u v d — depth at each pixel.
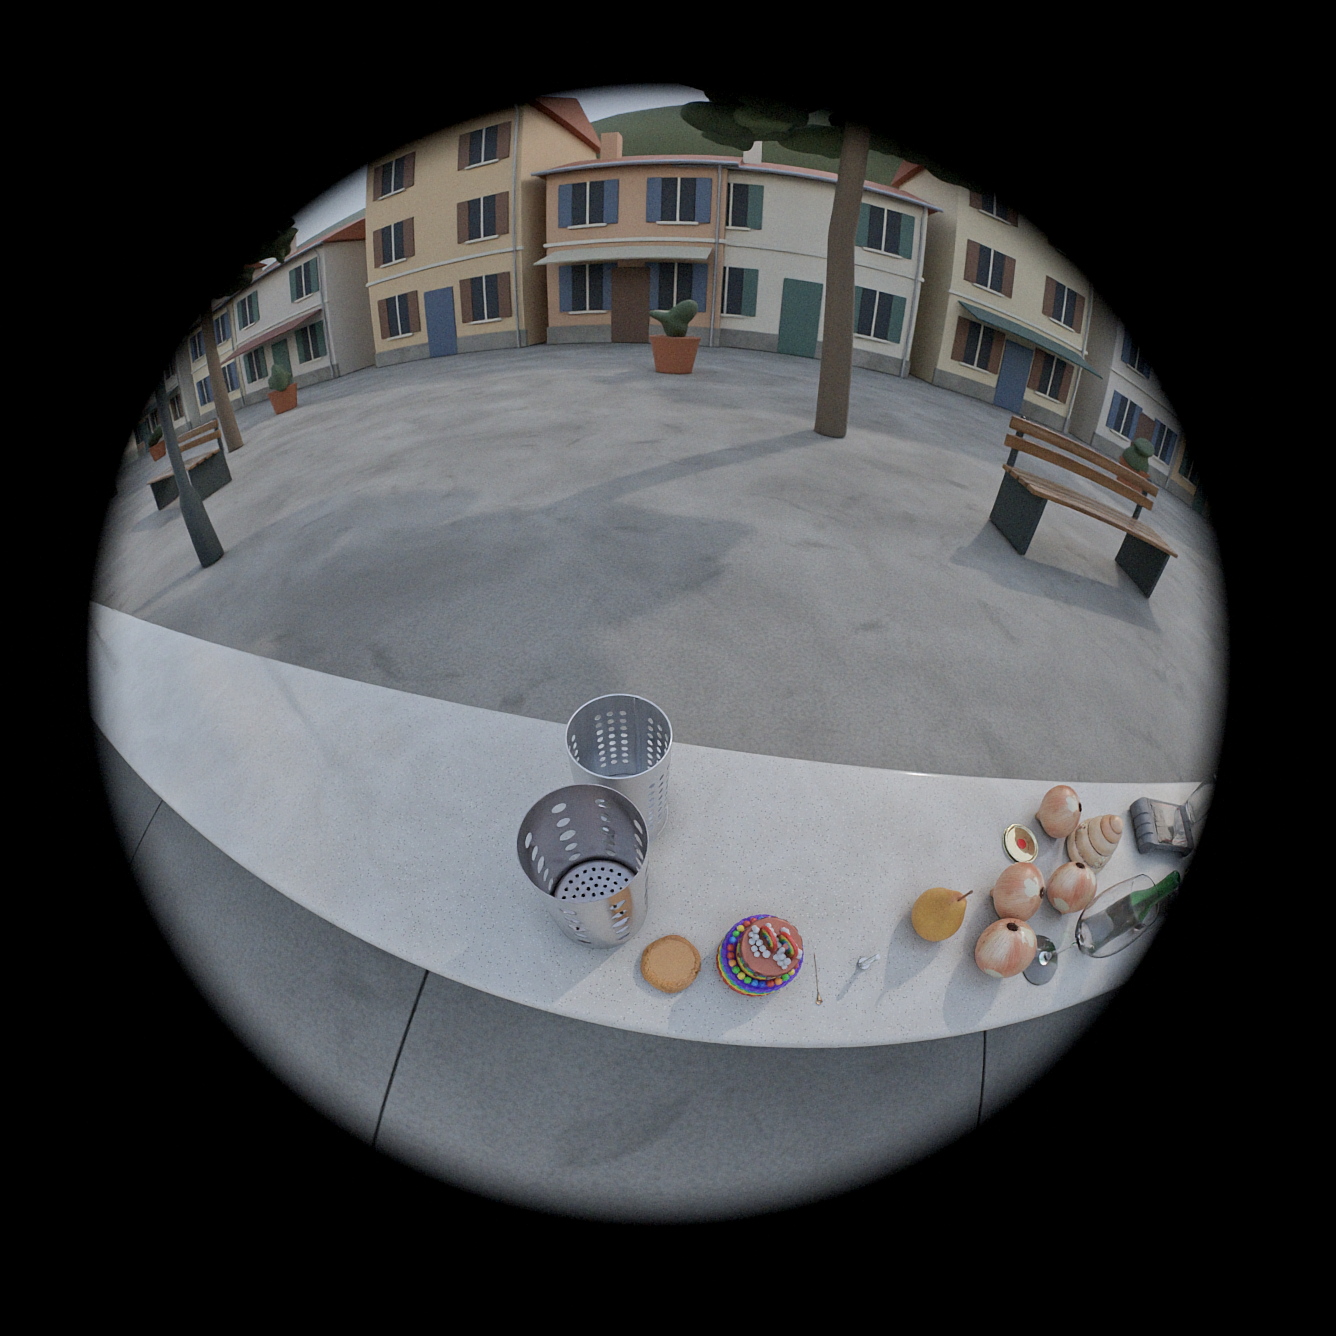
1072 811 0.509
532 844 0.429
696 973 0.449
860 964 0.452
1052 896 0.450
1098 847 0.466
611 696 0.546
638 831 0.442
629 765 0.647
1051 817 0.531
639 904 0.427
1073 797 0.519
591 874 0.538
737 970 0.419
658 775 0.490
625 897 0.372
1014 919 0.417
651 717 0.555
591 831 0.500
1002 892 0.455
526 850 0.411
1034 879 0.435
